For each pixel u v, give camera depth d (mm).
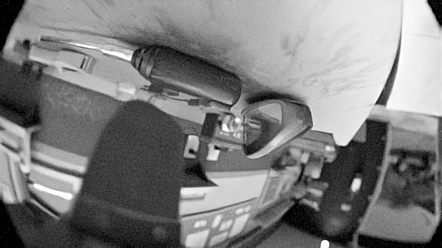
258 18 50
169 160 53
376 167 1257
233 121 389
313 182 2107
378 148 1306
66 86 234
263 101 144
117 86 307
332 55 53
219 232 910
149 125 53
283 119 126
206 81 107
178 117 592
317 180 2064
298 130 132
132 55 83
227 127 364
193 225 713
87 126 323
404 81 92
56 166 212
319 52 57
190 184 539
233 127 386
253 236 1473
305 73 83
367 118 1571
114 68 183
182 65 97
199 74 103
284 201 1879
